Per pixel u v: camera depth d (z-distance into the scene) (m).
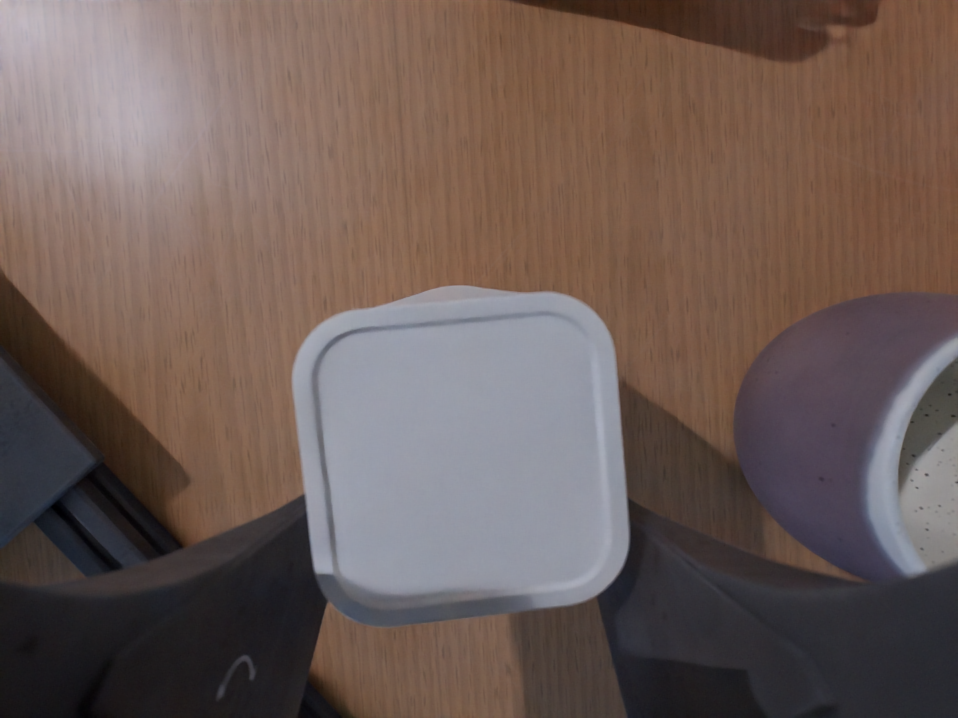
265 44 0.188
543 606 0.091
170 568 0.072
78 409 0.192
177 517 0.196
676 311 0.199
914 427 0.189
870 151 0.199
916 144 0.199
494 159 0.193
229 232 0.191
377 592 0.091
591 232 0.196
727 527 0.204
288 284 0.193
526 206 0.195
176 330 0.192
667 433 0.202
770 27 0.195
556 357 0.090
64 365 0.191
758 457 0.161
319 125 0.190
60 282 0.190
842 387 0.135
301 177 0.191
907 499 0.184
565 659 0.205
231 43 0.187
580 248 0.196
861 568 0.141
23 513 0.167
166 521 0.196
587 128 0.194
